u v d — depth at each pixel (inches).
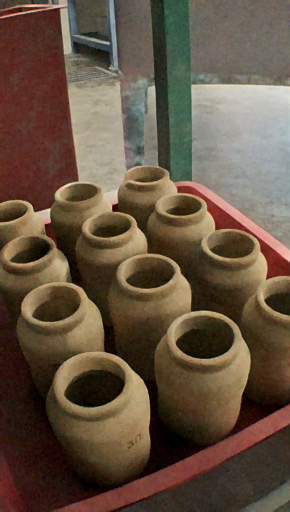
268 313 11.96
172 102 24.01
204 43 30.76
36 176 29.55
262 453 12.58
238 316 14.92
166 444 13.11
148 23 30.13
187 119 24.99
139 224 19.30
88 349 12.66
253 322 12.47
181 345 13.00
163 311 13.19
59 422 10.13
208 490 11.71
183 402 11.25
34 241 15.85
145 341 13.72
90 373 11.78
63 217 17.83
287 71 31.64
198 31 30.23
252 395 13.64
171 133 25.02
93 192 18.92
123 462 10.82
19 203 17.97
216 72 32.17
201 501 11.40
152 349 13.97
